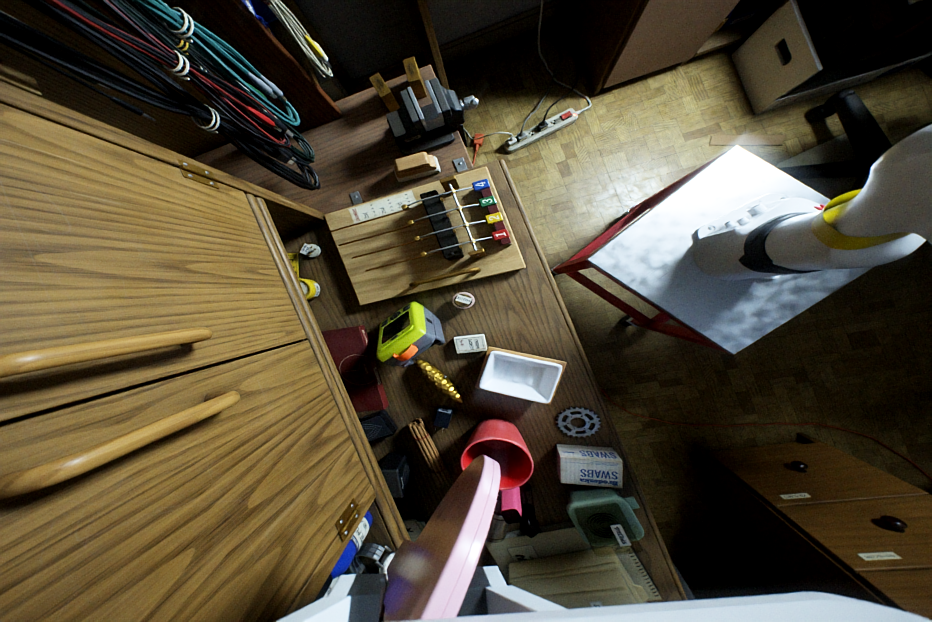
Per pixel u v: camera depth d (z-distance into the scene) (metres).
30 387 0.156
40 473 0.129
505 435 0.449
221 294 0.282
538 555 0.527
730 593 1.039
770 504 0.800
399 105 0.532
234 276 0.304
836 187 0.965
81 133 0.225
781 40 0.845
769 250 0.447
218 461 0.224
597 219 1.097
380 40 0.981
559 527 0.523
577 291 1.132
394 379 0.559
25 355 0.135
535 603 0.076
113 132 0.246
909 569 0.591
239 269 0.314
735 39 0.929
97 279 0.199
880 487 0.767
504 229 0.440
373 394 0.498
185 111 0.276
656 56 0.909
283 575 0.236
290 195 0.583
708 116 1.010
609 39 0.865
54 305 0.176
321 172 0.568
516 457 0.490
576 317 1.141
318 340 0.391
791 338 1.027
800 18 0.783
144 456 0.187
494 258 0.488
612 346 1.128
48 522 0.145
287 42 0.700
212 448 0.224
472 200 0.486
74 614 0.142
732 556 1.123
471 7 0.942
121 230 0.224
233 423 0.246
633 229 0.608
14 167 0.183
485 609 0.083
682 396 1.102
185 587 0.181
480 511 0.099
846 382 1.011
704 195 0.581
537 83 1.091
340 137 0.555
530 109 1.103
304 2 0.815
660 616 0.059
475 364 0.530
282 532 0.248
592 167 1.085
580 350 0.498
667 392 1.110
